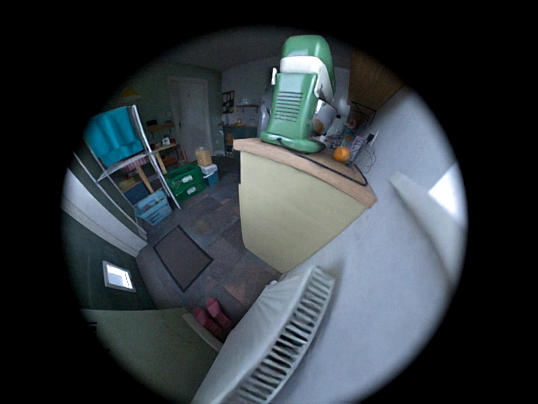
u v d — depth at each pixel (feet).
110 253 1.282
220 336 1.677
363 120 1.900
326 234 1.164
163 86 2.064
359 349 0.166
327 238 1.189
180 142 5.509
